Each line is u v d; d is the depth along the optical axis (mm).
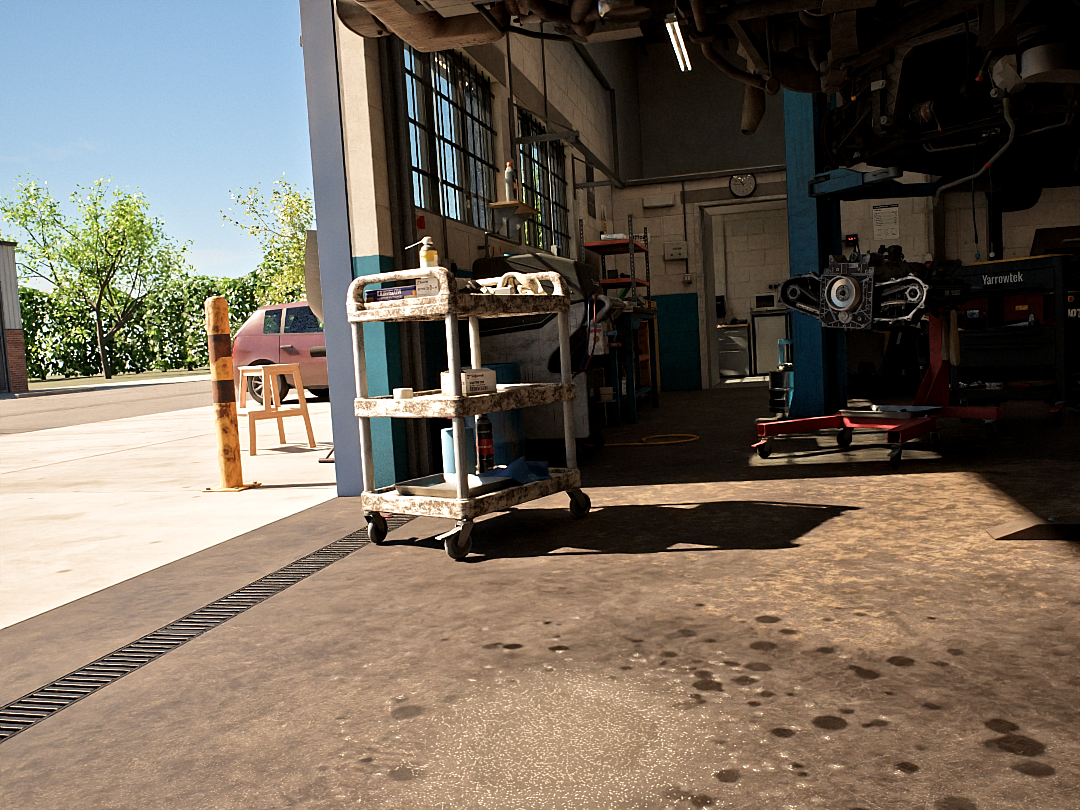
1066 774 1314
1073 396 5161
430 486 3254
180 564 3028
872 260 4359
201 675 1947
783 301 4759
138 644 2190
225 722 1687
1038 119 4938
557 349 5340
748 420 6602
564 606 2289
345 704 1739
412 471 4315
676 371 10374
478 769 1440
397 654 2005
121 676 1972
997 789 1285
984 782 1306
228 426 4663
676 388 10388
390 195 4223
